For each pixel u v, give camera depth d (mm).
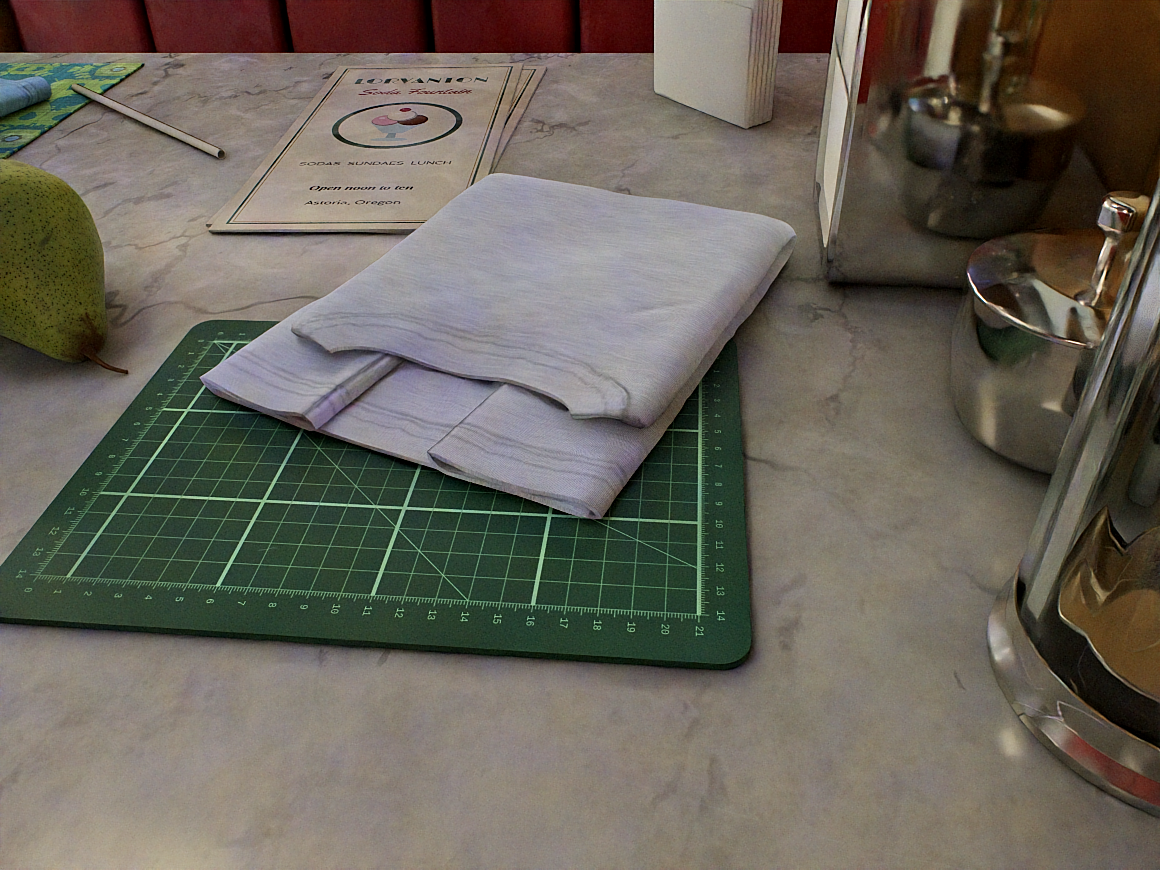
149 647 286
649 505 325
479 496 331
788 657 276
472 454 334
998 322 311
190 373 397
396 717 264
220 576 304
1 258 385
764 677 271
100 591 301
